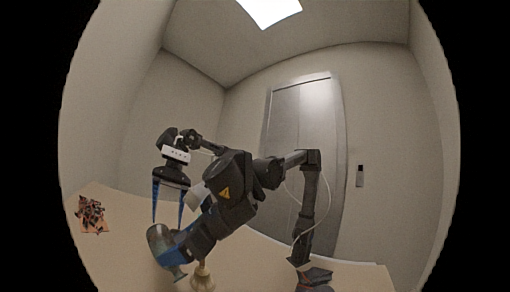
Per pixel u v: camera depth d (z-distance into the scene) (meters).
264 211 1.290
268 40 1.350
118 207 0.252
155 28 0.637
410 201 0.344
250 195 0.219
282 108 1.448
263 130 1.544
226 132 2.149
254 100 1.845
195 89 1.991
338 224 0.769
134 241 0.184
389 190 0.543
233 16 1.026
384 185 0.589
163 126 1.545
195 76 1.959
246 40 1.389
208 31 1.218
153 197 0.206
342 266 0.292
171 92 1.610
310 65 1.310
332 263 0.332
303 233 0.387
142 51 0.655
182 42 1.321
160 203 0.592
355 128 0.866
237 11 0.960
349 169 0.846
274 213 1.207
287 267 0.349
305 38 1.183
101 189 0.212
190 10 0.835
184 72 1.760
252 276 0.289
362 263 0.258
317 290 0.202
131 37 0.308
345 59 0.994
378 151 0.683
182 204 0.253
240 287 0.231
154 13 0.407
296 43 1.299
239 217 0.177
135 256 0.136
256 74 1.990
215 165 0.178
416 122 0.374
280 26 1.110
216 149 0.511
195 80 1.969
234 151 0.190
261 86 1.819
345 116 0.948
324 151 1.025
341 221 0.780
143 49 0.653
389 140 0.613
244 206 0.180
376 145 0.704
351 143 0.874
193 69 1.903
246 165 0.188
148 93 1.264
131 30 0.254
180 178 0.288
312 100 1.204
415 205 0.285
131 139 1.081
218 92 2.429
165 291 0.110
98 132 0.274
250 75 2.106
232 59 1.762
